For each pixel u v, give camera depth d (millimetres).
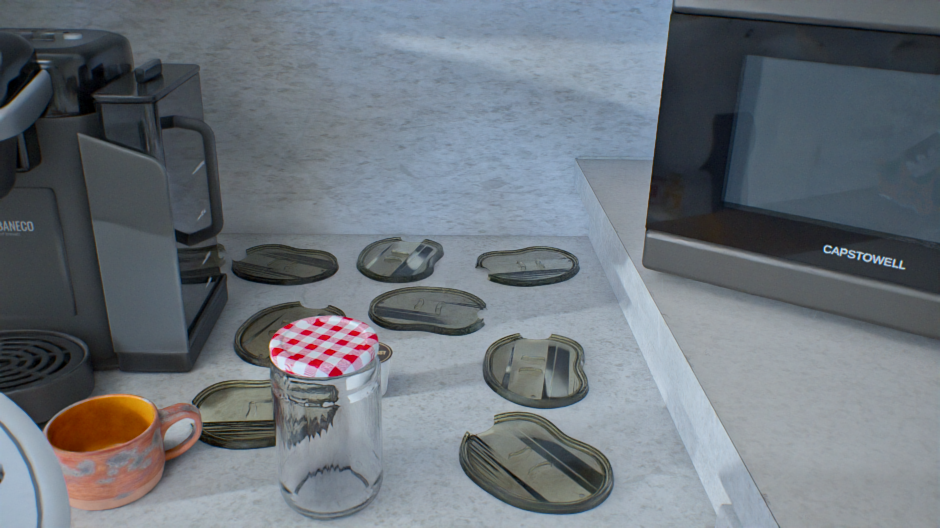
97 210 801
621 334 984
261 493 704
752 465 553
